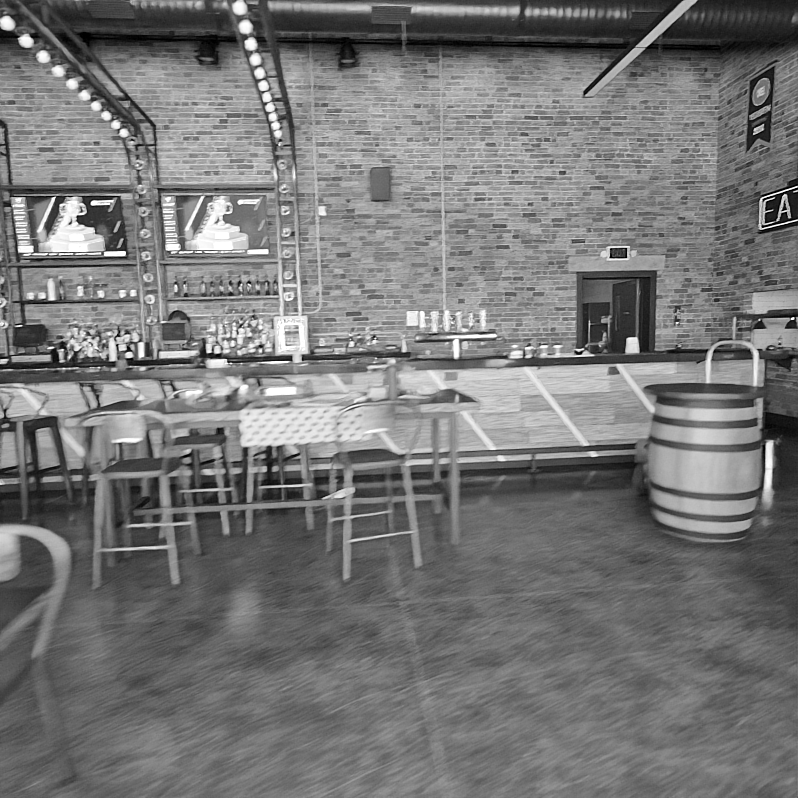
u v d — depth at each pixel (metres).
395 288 8.382
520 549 3.568
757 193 7.814
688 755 1.828
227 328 7.988
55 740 1.742
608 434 5.722
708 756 1.822
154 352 7.534
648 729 1.951
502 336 8.594
